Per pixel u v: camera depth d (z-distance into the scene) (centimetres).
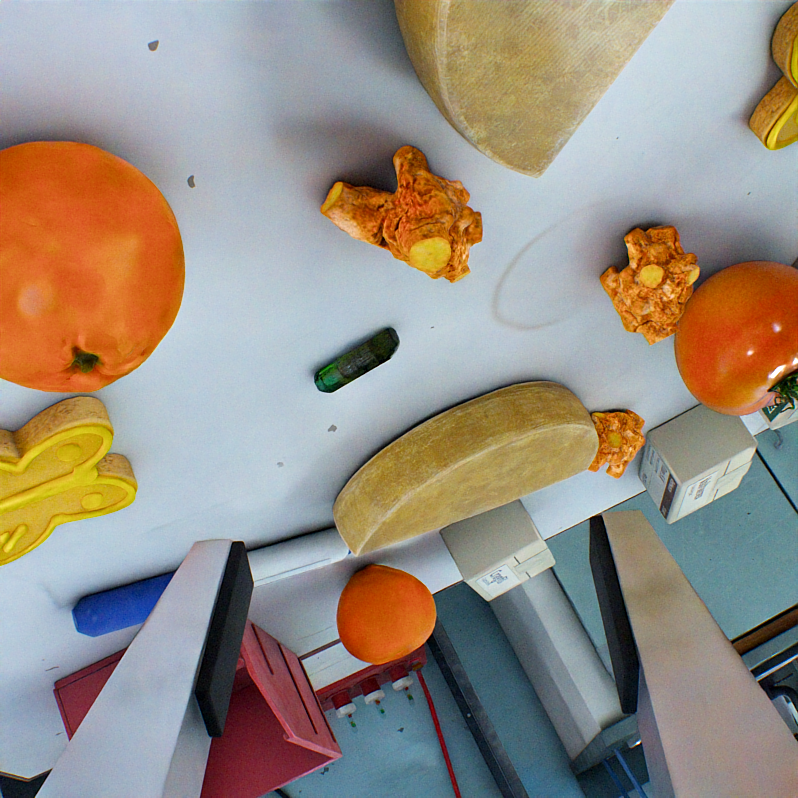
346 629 53.7
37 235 19.2
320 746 56.2
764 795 10.0
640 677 12.2
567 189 33.0
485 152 24.4
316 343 34.1
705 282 42.8
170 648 13.2
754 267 41.6
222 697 13.2
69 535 37.7
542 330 41.1
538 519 63.9
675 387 54.5
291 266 29.8
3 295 19.3
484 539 55.7
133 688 12.5
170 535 41.6
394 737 230.8
